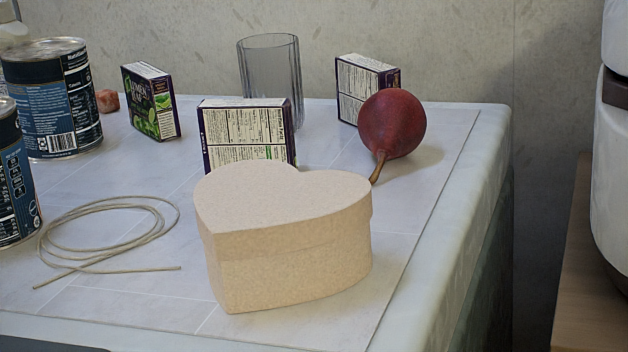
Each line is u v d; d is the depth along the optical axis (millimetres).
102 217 760
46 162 900
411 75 1080
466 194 749
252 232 567
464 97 1069
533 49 1017
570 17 989
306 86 1134
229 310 592
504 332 1016
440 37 1048
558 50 1008
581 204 902
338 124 938
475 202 746
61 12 1212
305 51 1114
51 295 638
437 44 1053
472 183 771
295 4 1092
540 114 1046
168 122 924
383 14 1060
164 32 1171
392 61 1081
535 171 1078
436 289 611
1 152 694
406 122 793
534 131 1057
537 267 1130
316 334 562
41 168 885
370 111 801
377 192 763
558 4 988
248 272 581
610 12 717
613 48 695
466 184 768
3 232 711
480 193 767
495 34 1025
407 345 547
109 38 1203
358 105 904
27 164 728
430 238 677
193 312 600
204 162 817
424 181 777
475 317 776
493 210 854
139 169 861
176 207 761
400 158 832
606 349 666
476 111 941
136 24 1180
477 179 780
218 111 794
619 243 687
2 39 987
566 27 995
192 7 1141
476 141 863
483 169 803
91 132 915
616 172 675
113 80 1229
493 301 897
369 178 773
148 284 642
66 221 757
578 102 1025
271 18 1111
